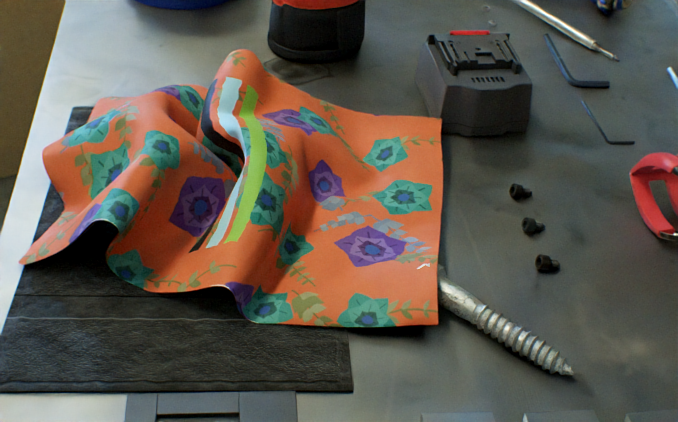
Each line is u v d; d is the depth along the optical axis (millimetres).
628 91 883
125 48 878
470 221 718
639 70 915
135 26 911
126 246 644
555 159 790
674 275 687
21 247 661
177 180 662
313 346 605
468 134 804
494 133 807
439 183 730
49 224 678
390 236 683
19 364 578
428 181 731
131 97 802
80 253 657
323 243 672
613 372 610
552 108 851
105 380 572
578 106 857
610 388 599
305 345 605
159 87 831
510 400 586
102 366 581
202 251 636
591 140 816
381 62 893
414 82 869
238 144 687
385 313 616
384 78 871
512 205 737
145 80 838
